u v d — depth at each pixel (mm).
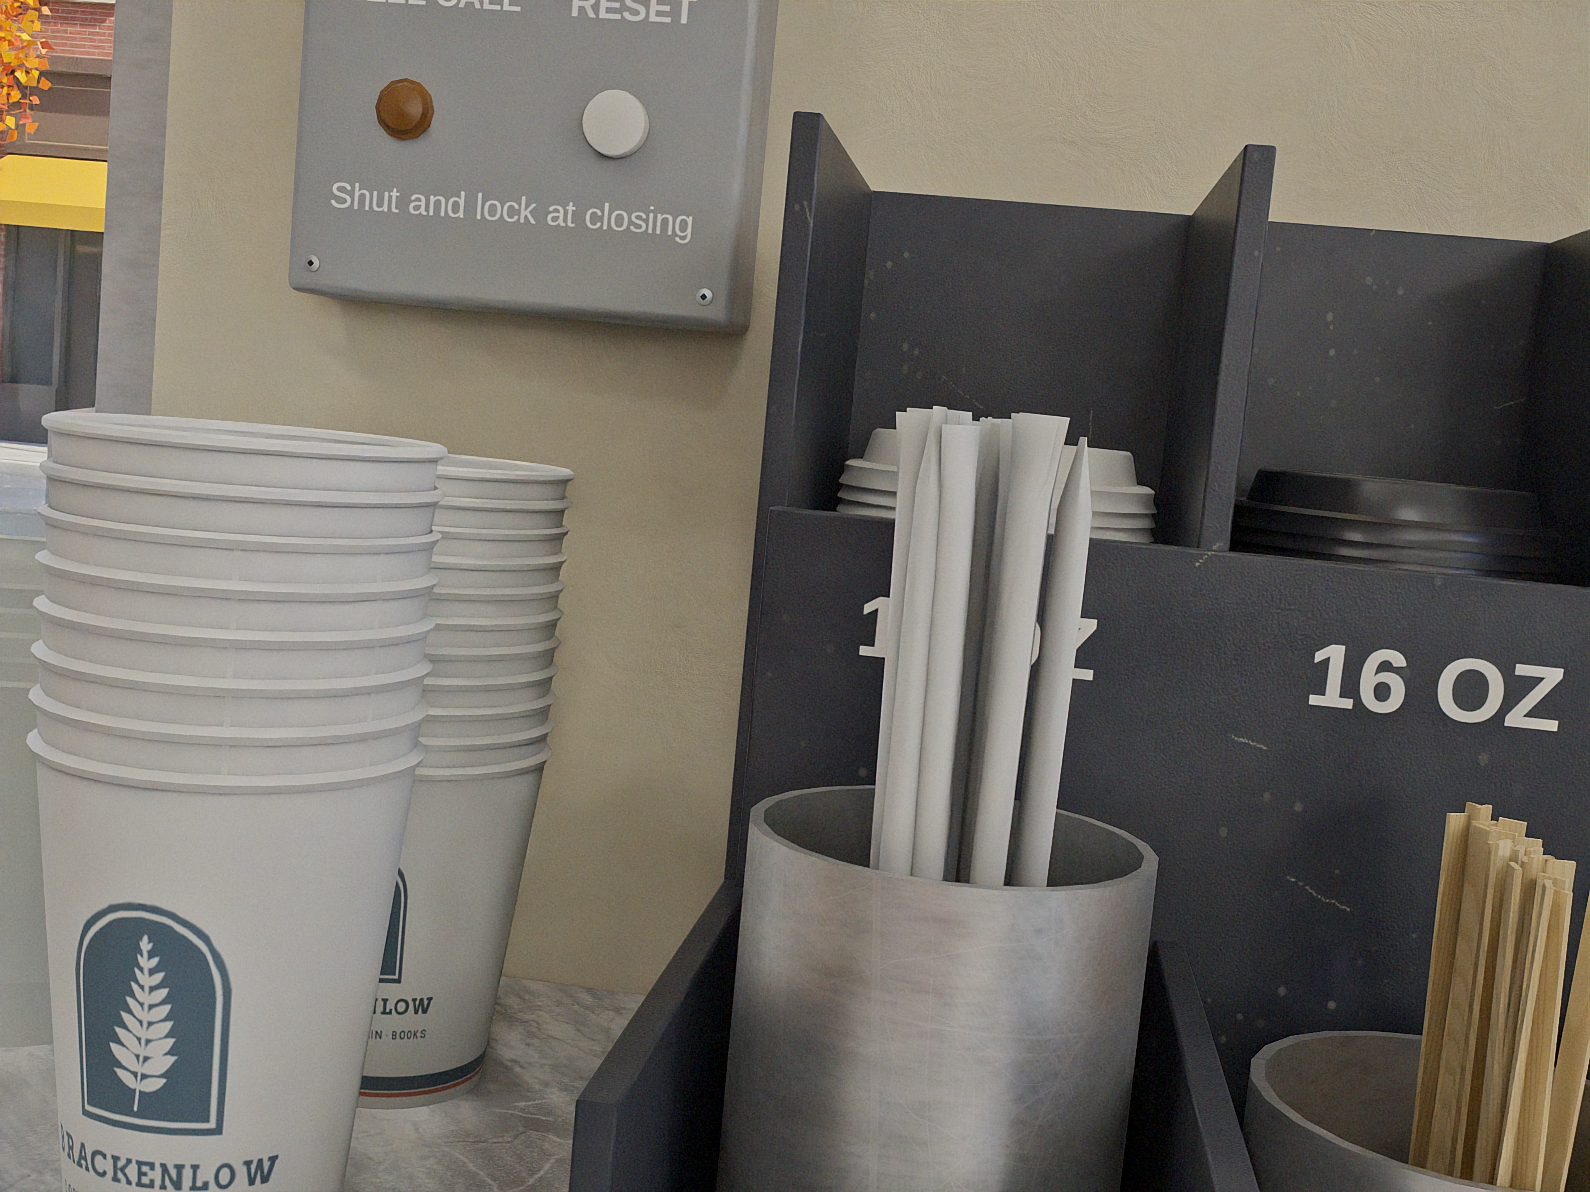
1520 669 428
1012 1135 342
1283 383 574
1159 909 445
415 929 528
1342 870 438
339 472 378
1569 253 536
